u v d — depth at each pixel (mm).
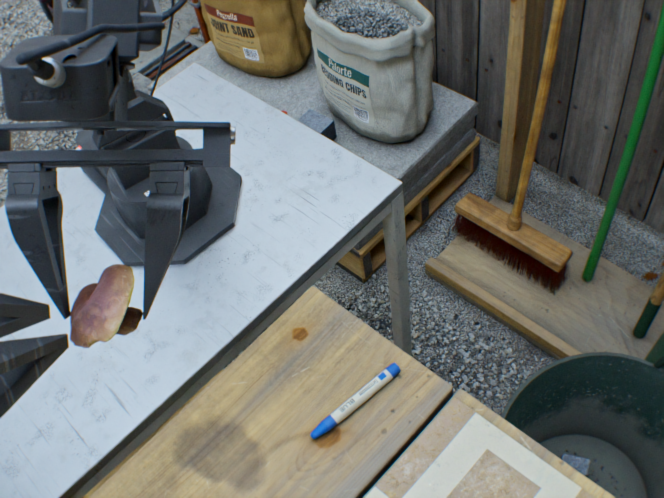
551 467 607
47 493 709
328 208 900
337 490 628
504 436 633
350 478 633
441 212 1831
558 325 1552
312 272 857
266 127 1012
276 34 1732
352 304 1694
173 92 1097
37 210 351
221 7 1719
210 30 1867
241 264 865
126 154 361
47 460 734
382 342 717
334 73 1561
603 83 1457
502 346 1565
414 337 1609
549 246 1558
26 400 785
